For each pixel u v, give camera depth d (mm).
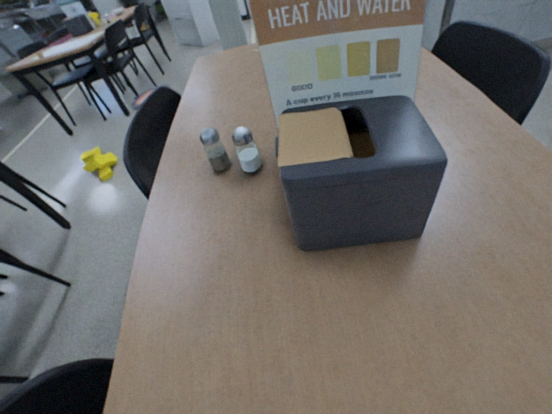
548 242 336
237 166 553
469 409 245
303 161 304
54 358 1097
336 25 302
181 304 385
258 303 368
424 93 614
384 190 301
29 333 1200
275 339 333
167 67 3250
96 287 1313
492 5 1767
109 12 4022
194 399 299
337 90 372
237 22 1403
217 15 1360
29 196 1374
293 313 351
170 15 3480
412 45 319
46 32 6085
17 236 1709
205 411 289
